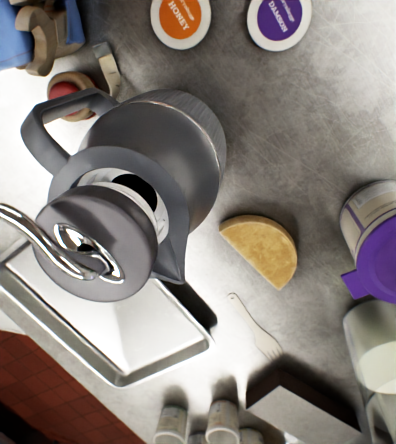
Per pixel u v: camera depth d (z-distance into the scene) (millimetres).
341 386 619
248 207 479
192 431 742
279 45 370
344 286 519
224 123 431
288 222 482
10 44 310
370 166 432
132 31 396
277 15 357
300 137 427
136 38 398
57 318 624
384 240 354
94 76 424
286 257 477
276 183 458
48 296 607
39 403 2262
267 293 543
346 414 629
